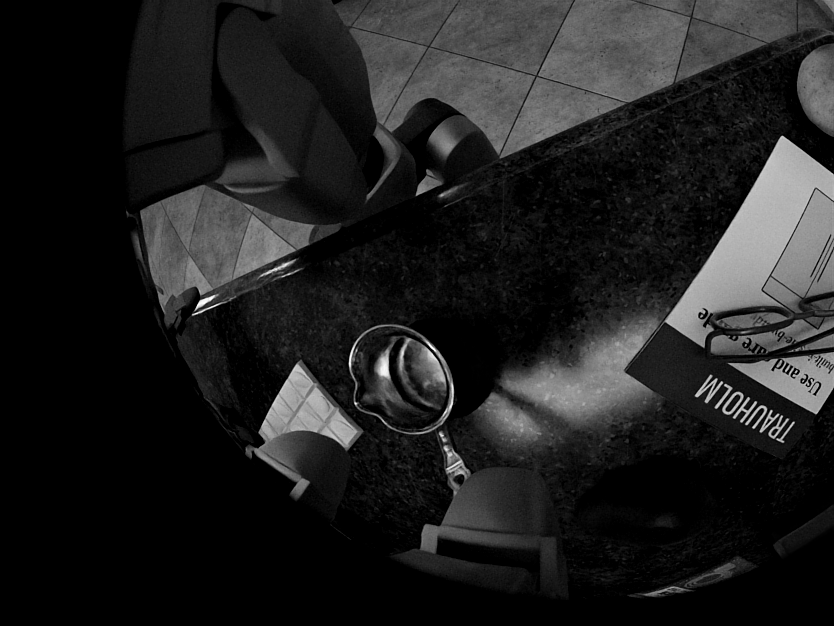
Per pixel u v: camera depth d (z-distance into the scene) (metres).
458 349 0.210
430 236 0.270
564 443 0.209
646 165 0.292
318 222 0.064
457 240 0.269
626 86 1.383
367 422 0.205
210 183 0.205
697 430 0.211
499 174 0.300
